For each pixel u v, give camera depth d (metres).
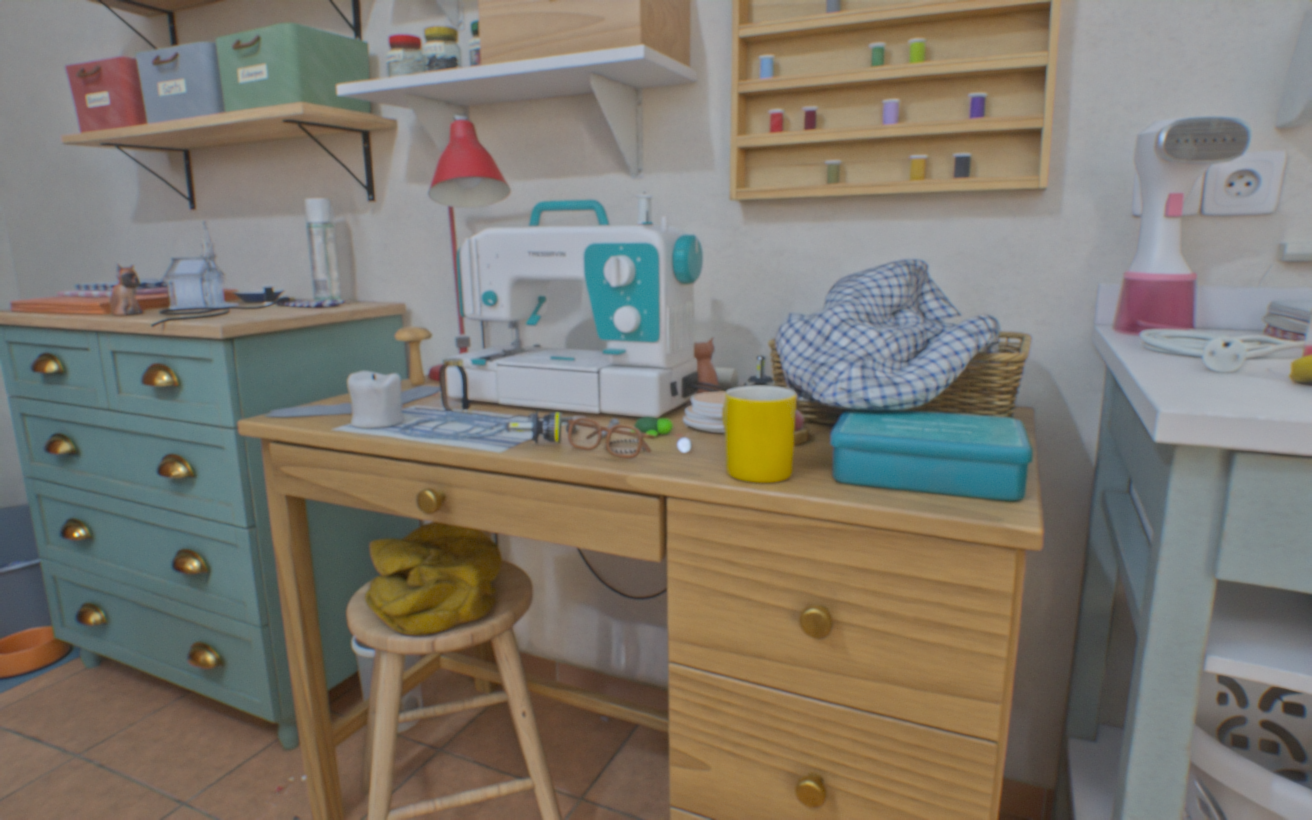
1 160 2.301
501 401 1.222
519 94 1.434
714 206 1.374
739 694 0.890
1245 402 0.628
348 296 1.797
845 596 0.811
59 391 1.591
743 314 1.389
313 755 1.295
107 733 1.602
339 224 1.765
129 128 1.642
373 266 1.746
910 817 0.828
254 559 1.420
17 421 1.688
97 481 1.593
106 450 1.569
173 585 1.544
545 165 1.505
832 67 1.238
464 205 1.351
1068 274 1.159
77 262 2.242
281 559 1.227
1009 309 1.203
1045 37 1.106
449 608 1.116
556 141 1.485
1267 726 1.163
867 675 0.817
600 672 1.685
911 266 1.040
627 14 1.160
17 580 1.969
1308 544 0.599
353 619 1.171
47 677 1.814
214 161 1.904
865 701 0.824
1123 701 1.241
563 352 1.292
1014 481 0.769
